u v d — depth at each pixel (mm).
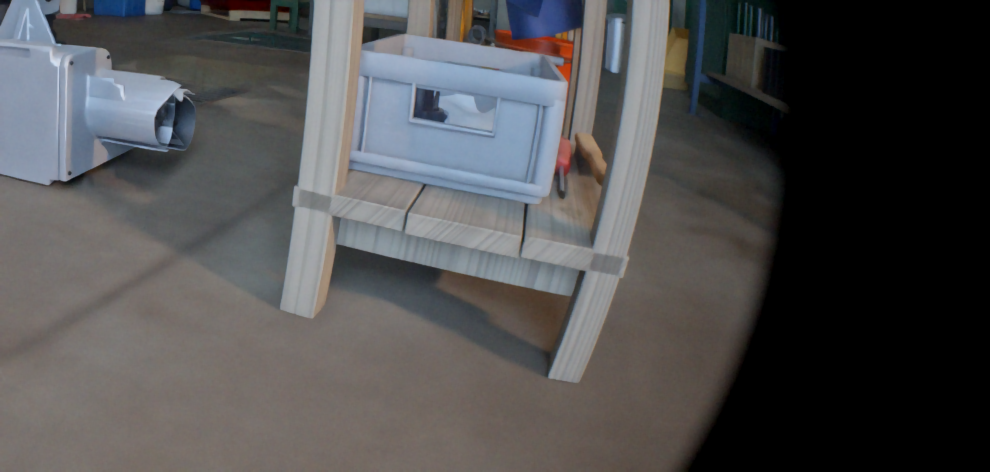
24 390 487
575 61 886
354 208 561
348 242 609
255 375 513
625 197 387
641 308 519
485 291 631
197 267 729
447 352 519
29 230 822
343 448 405
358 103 625
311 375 508
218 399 481
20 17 1114
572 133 769
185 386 500
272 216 889
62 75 937
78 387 496
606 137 1389
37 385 496
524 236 462
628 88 378
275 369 521
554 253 437
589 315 413
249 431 437
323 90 565
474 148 560
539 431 373
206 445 422
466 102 832
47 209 898
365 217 555
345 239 611
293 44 3200
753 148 1245
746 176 958
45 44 953
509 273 500
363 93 622
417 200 553
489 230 475
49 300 643
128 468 398
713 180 956
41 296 651
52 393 486
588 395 399
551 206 520
